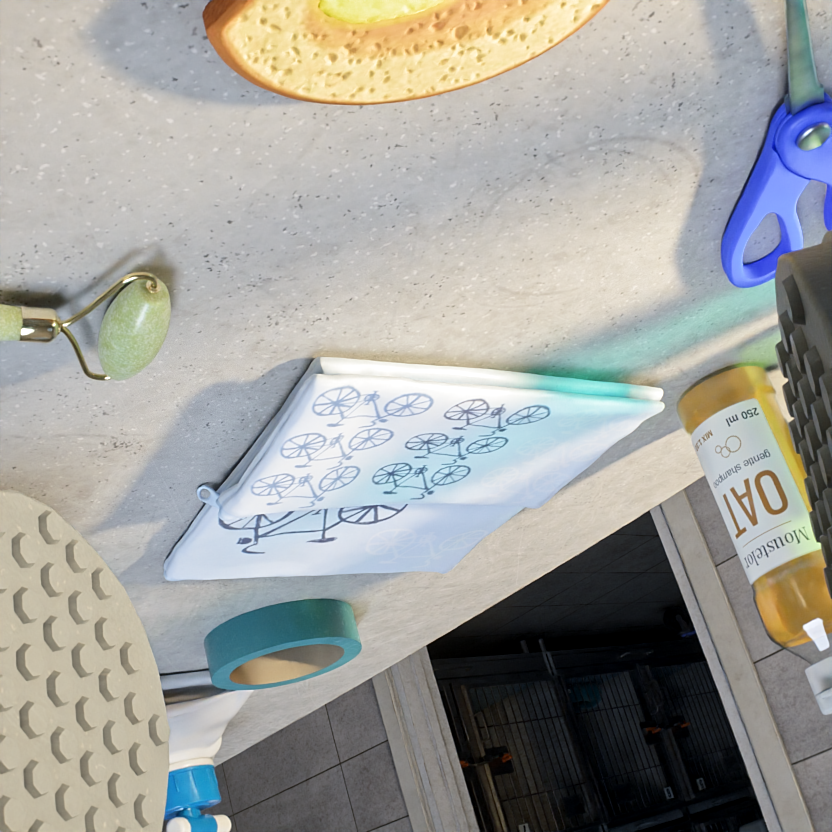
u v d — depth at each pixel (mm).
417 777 2512
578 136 312
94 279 309
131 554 495
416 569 587
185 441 412
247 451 434
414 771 2517
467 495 501
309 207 308
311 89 251
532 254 363
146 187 281
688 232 377
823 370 57
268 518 480
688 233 378
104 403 371
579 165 325
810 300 55
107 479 422
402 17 238
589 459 500
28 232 282
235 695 702
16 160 257
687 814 4306
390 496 478
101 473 416
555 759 4138
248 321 352
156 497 448
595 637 4746
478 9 242
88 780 83
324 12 231
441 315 382
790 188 350
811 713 1765
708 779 4879
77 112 249
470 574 666
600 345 437
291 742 2920
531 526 616
